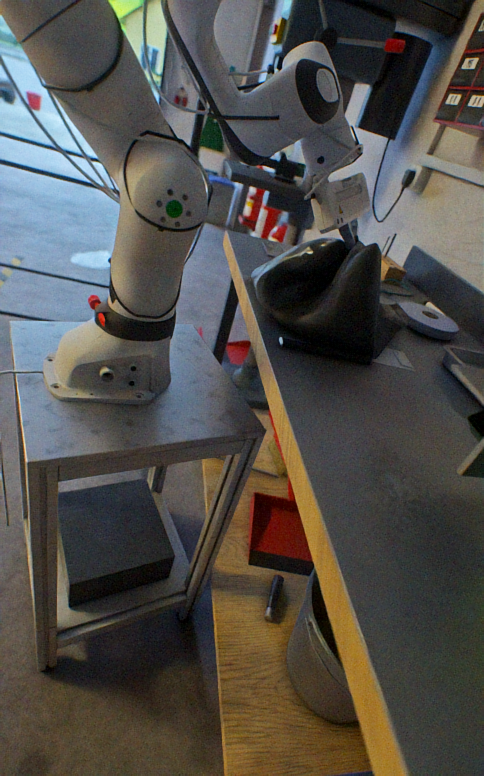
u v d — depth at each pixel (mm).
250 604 1017
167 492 1489
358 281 649
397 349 840
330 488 464
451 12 1248
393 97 1391
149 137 556
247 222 3209
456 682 326
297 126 638
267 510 1265
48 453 580
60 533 992
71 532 1000
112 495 1115
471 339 1016
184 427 699
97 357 668
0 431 1509
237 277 987
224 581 1047
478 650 353
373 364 753
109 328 666
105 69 459
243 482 826
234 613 989
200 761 920
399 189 1496
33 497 604
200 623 1157
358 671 335
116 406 696
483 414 482
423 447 579
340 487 469
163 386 761
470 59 997
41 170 1446
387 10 1231
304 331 739
